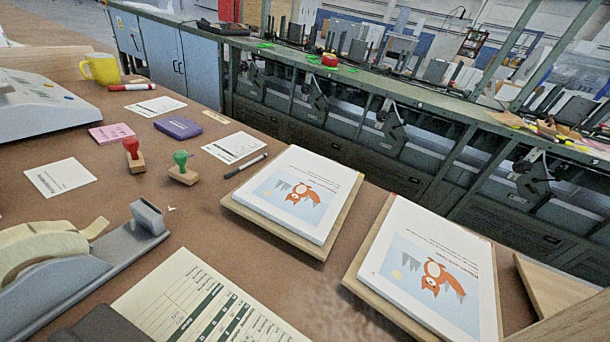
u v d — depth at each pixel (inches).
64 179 16.91
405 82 71.27
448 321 12.29
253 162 22.65
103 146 20.78
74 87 28.90
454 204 65.42
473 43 318.84
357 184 21.54
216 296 12.45
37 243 9.28
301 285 13.83
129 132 22.74
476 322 12.52
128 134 22.44
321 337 11.83
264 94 82.99
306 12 190.75
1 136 17.88
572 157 47.29
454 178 63.57
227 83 92.05
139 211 13.59
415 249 15.91
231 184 19.84
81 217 14.77
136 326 9.76
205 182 19.45
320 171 21.36
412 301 12.82
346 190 19.76
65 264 9.99
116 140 21.64
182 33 86.13
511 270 17.81
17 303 9.02
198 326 11.22
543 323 5.14
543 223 56.11
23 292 9.04
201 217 16.48
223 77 86.97
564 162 62.03
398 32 299.65
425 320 12.11
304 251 15.78
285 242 16.08
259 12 145.35
